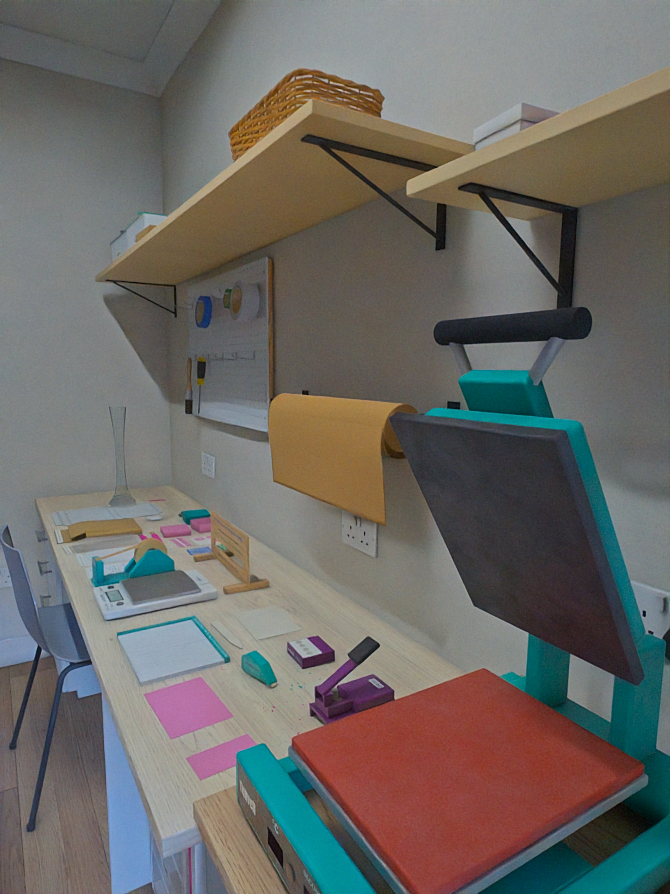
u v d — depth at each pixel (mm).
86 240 2484
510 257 935
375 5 1196
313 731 648
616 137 574
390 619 1292
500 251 952
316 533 1567
